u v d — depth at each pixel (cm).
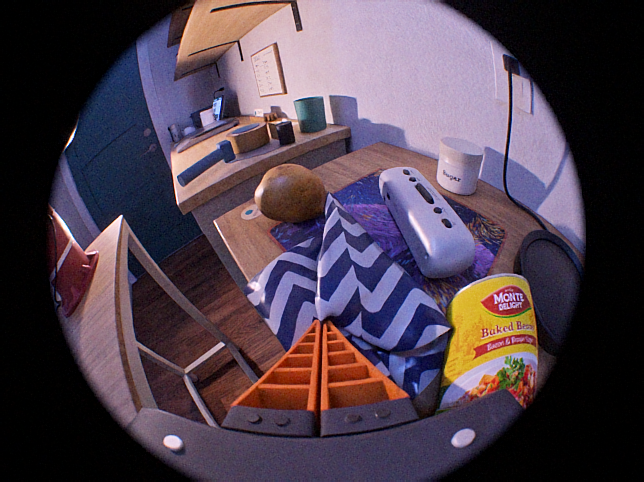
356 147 55.9
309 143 48.2
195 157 59.7
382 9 21.5
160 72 87.8
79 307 19.8
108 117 78.1
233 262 53.0
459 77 22.6
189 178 38.3
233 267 53.8
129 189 121.1
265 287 18.8
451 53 20.1
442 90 27.3
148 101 95.1
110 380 11.4
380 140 47.7
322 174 37.8
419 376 12.8
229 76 93.0
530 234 17.4
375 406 5.2
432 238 16.2
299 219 26.8
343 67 41.1
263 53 57.0
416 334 12.6
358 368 8.1
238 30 48.3
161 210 149.1
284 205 24.8
